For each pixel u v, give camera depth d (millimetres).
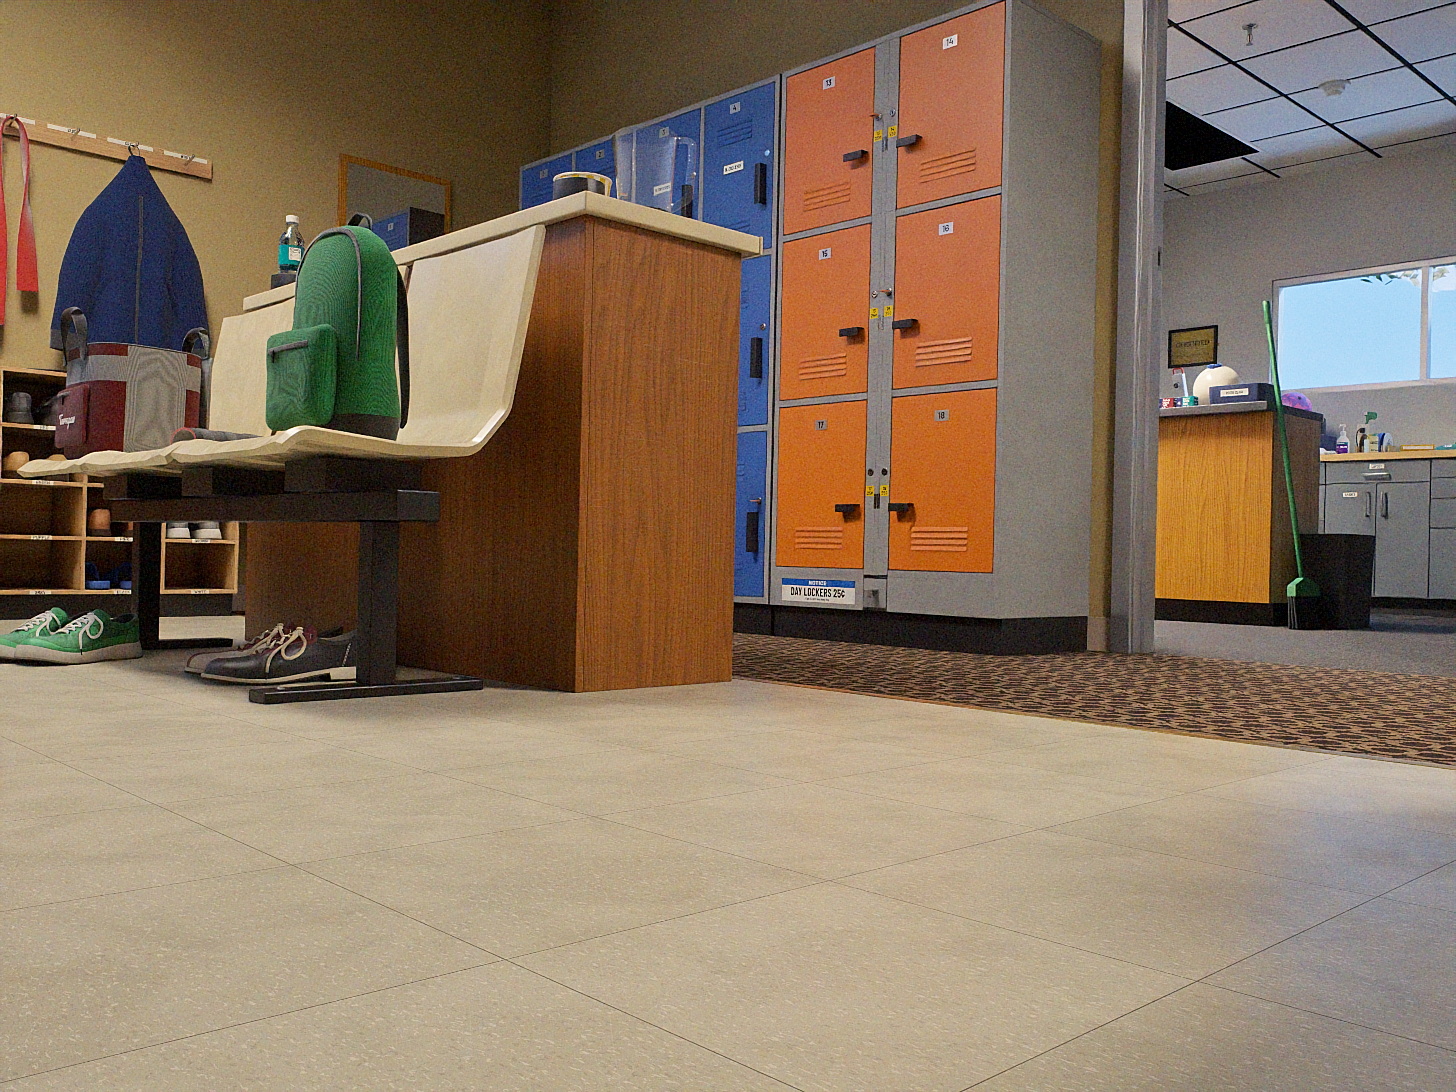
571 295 2297
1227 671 3052
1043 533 3500
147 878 962
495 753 1584
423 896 930
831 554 3787
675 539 2429
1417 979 794
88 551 4342
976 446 3416
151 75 4481
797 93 3925
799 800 1327
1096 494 3664
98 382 2727
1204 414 5500
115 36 4396
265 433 2882
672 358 2417
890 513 3626
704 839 1136
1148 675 2894
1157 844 1158
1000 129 3379
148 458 2317
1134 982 776
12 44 4175
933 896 963
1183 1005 738
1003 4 3380
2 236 4093
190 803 1240
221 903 900
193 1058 630
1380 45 6016
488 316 2303
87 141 4322
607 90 5373
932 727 1922
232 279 4690
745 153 4089
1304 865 1090
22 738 1616
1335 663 3385
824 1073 629
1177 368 8181
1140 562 3595
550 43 5666
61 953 784
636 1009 711
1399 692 2632
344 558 2914
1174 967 807
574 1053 647
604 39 5395
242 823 1158
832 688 2440
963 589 3438
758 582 4009
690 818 1224
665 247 2401
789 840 1140
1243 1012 728
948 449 3483
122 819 1163
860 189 3732
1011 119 3366
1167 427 5664
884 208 3664
